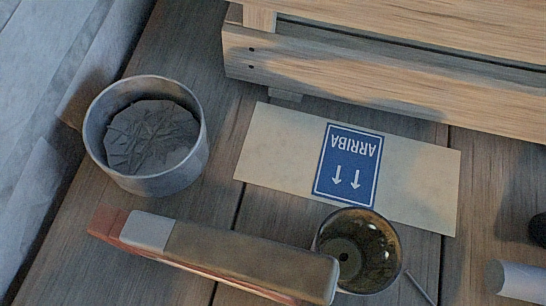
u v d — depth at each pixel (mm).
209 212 388
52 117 358
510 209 407
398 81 369
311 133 428
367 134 430
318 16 315
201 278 364
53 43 331
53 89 349
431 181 413
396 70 355
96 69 407
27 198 350
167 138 383
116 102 391
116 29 428
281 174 407
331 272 209
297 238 383
